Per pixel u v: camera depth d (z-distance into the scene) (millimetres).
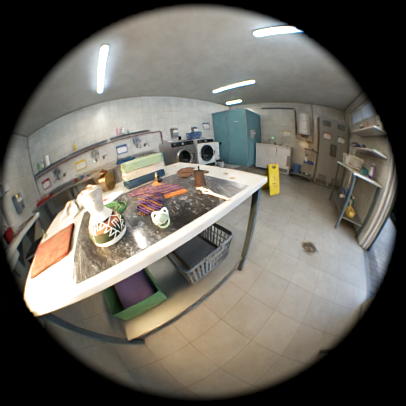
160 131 2624
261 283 786
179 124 2905
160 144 2791
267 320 485
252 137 3064
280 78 1088
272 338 337
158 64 898
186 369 218
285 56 433
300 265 801
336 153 1522
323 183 2160
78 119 1200
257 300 661
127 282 634
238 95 2520
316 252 840
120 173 2368
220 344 400
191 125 3157
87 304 532
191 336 475
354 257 475
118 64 577
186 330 521
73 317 316
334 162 1670
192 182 543
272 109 2739
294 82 1023
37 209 754
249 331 449
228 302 703
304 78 731
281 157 2938
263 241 1198
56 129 892
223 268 790
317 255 804
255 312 576
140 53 532
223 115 3191
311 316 337
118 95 1459
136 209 379
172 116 2675
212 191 437
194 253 834
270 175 1982
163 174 706
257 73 1160
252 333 428
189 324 566
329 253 743
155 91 1873
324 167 1985
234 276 907
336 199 1240
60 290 88
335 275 500
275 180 2026
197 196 414
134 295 552
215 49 657
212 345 399
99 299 634
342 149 1317
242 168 3901
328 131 1458
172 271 803
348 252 586
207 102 3158
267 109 2868
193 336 475
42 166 868
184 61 936
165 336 465
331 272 556
